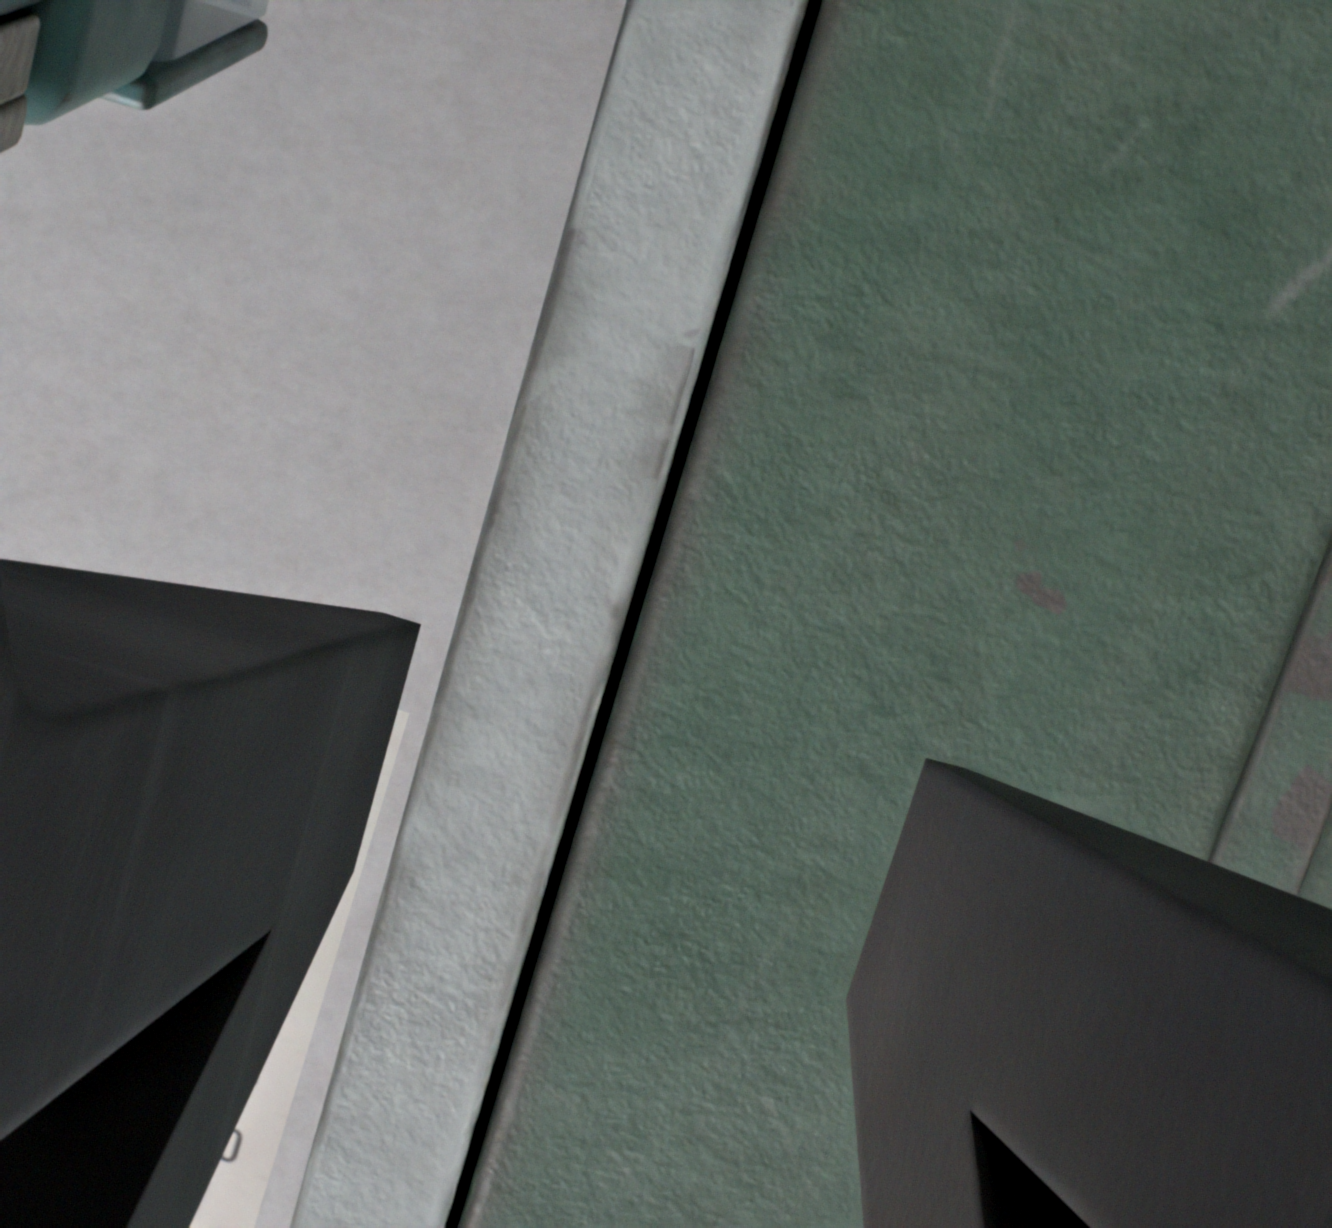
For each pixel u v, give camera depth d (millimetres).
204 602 89
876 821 362
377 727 104
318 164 827
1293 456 342
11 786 52
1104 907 86
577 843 368
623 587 356
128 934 68
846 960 368
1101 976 85
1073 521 347
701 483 350
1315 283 335
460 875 370
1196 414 341
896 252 339
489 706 362
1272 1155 70
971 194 336
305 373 847
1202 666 351
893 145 335
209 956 81
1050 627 352
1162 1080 78
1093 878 88
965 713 356
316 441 853
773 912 367
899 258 339
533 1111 380
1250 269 335
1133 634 351
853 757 360
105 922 65
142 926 69
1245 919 79
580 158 819
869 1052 106
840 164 336
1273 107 329
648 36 334
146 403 855
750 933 368
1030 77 331
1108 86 330
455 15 810
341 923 902
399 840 370
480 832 368
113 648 69
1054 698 354
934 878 104
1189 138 331
